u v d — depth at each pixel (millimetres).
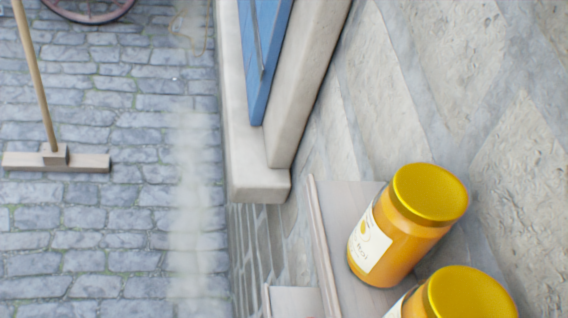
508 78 431
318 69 845
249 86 1139
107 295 1888
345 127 774
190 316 1861
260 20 1033
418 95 569
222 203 2142
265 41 977
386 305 534
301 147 1005
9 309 1841
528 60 410
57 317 1833
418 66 571
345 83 786
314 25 777
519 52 420
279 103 965
